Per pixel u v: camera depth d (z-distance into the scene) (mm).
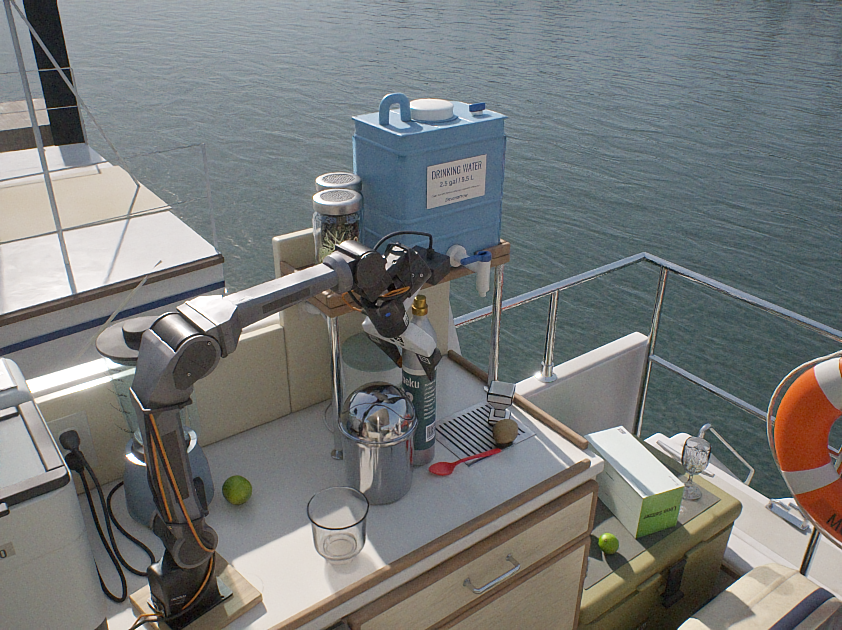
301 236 1374
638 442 2008
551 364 2105
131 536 1216
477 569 1278
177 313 955
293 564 1175
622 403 2372
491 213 1402
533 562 1382
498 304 1502
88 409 1256
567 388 2156
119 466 1333
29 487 880
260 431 1473
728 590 1817
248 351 1402
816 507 1824
